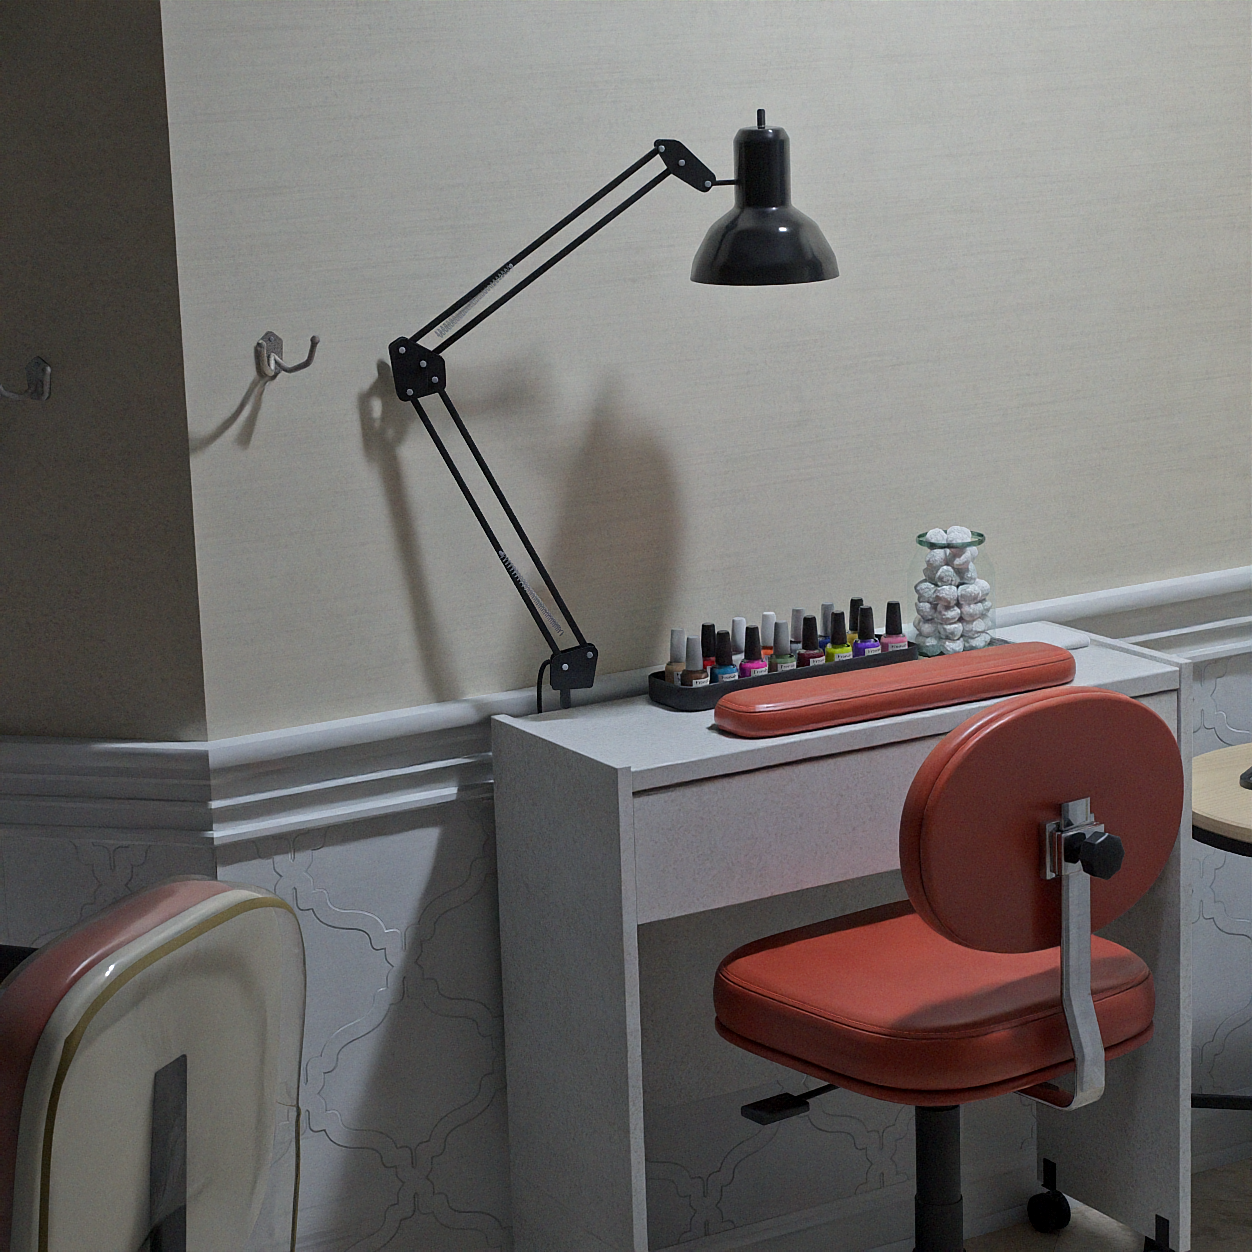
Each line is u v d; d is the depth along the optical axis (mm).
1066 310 3923
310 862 3509
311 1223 3588
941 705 3542
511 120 3484
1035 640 3795
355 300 3424
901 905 3621
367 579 3489
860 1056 3266
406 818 3562
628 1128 3407
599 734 3481
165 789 3439
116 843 3474
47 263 3348
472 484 3536
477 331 3507
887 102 3734
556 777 3438
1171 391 4031
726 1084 3772
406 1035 3610
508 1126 3702
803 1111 3387
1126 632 4050
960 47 3774
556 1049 3527
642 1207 3431
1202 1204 4158
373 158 3407
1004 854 3214
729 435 3700
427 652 3543
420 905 3590
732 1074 3774
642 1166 3422
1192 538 4090
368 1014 3580
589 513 3620
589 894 3410
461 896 3616
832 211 3721
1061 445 3955
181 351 3333
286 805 3477
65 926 3512
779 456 3741
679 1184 3842
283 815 3477
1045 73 3845
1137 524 4039
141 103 3284
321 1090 3565
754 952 3476
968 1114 4057
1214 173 4006
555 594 3518
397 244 3439
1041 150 3861
